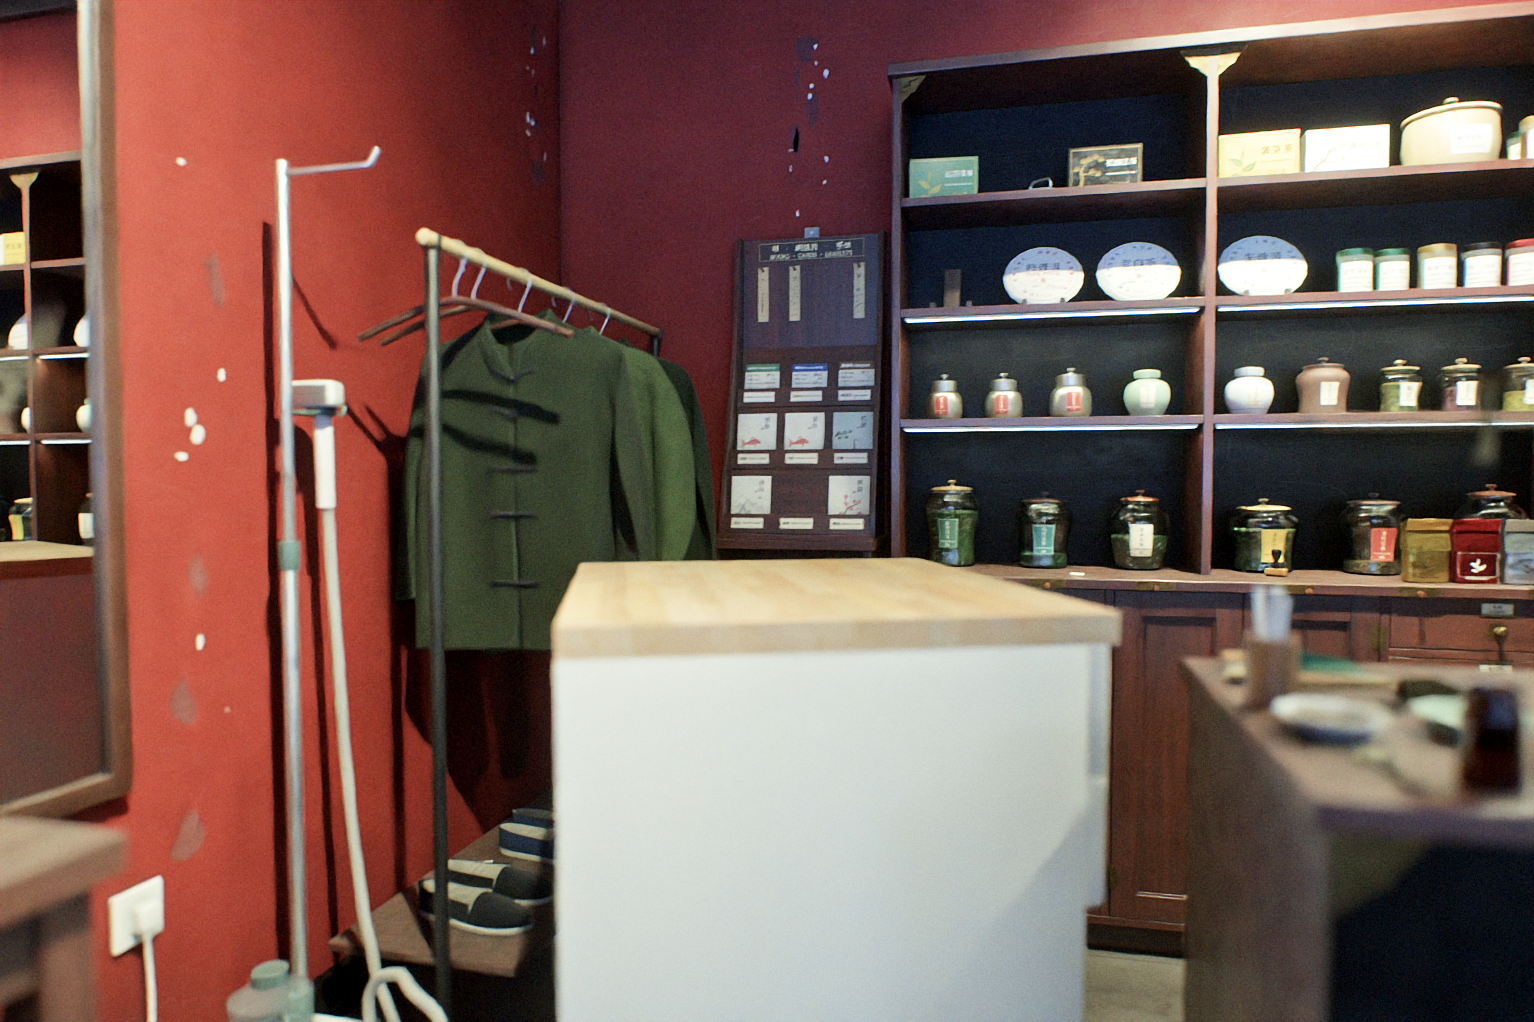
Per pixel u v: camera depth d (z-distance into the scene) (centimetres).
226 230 161.3
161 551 149.4
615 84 277.6
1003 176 251.9
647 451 212.2
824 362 263.4
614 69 277.4
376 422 200.8
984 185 253.1
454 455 197.5
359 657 196.1
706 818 105.2
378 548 201.8
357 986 195.9
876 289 260.4
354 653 194.6
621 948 104.3
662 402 210.0
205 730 157.9
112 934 140.7
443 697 168.3
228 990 162.8
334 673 171.9
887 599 123.9
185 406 153.5
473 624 197.6
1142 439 246.2
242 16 164.0
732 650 105.0
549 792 263.7
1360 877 66.8
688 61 272.1
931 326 249.3
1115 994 200.0
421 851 217.6
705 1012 106.1
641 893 104.4
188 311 153.9
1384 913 66.6
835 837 107.7
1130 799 214.3
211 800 159.2
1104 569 234.8
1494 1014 65.8
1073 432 250.2
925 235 257.3
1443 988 66.2
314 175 181.8
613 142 278.4
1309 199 227.1
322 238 184.2
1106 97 244.1
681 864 105.0
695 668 104.4
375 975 158.4
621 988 104.5
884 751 108.2
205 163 156.8
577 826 103.0
